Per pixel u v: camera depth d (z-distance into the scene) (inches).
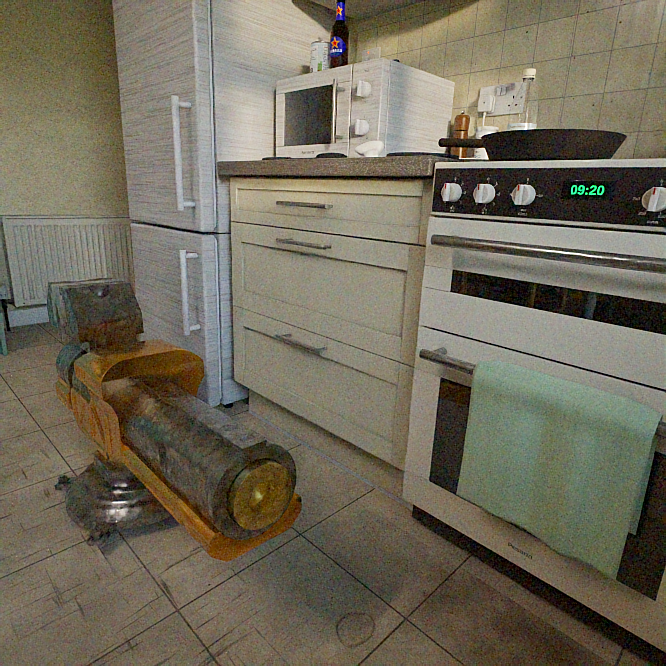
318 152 57.49
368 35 67.88
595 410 28.72
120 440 41.10
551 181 31.20
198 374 45.15
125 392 40.72
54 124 104.69
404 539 46.25
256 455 30.87
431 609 38.54
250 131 62.69
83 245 110.17
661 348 28.26
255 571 41.62
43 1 98.39
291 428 64.02
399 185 41.54
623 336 29.61
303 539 45.69
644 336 28.79
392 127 51.89
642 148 46.94
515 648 35.49
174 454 33.88
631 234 28.35
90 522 44.29
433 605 38.89
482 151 55.13
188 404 37.49
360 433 50.65
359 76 51.12
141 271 76.97
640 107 46.49
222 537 30.09
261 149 64.51
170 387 41.43
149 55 62.98
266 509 31.31
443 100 57.19
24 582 39.48
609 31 47.23
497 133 34.78
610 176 28.74
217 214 62.36
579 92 50.04
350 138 53.51
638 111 46.66
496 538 38.88
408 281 42.63
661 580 30.49
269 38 61.54
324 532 46.75
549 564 35.89
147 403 39.73
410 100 52.96
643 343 28.89
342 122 53.95
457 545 45.75
